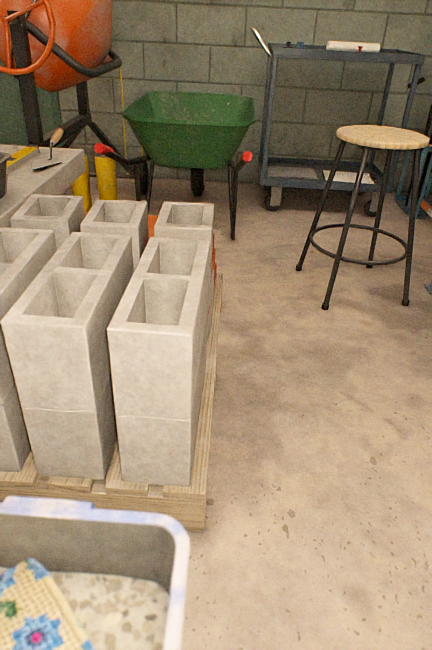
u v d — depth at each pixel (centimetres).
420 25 268.9
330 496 112.3
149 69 287.8
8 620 59.7
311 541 102.4
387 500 112.1
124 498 97.9
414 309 188.3
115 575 65.7
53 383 84.1
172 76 289.2
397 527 106.1
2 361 87.4
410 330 175.1
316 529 104.9
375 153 298.3
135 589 64.7
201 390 116.0
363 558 99.6
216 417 132.9
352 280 207.3
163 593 65.0
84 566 65.1
